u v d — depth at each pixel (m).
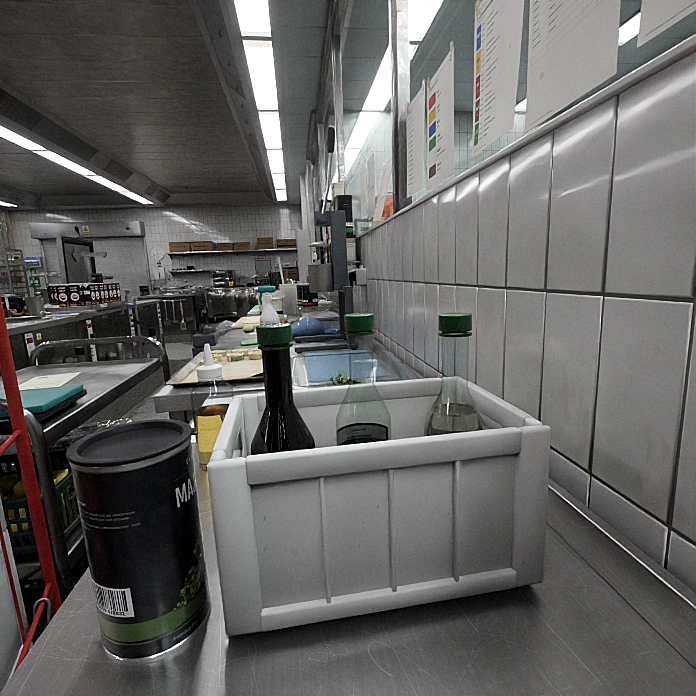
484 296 0.721
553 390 0.541
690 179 0.339
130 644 0.345
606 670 0.327
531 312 0.581
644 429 0.401
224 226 11.148
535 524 0.390
